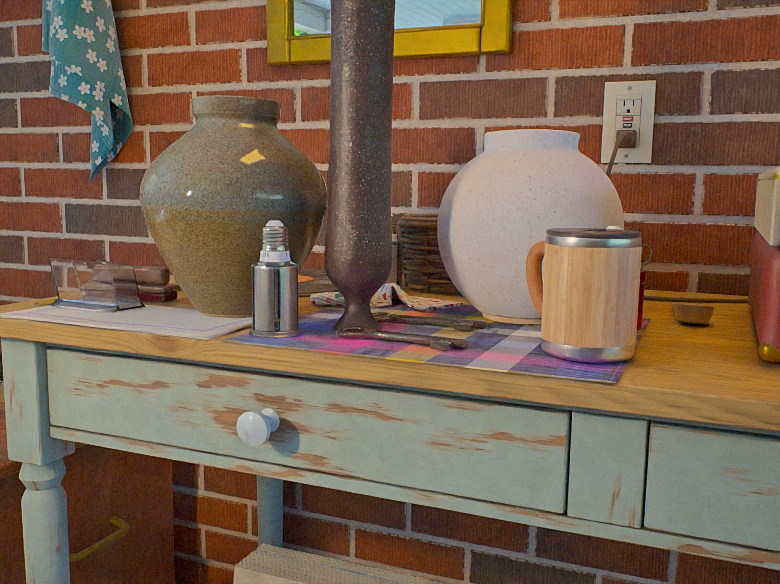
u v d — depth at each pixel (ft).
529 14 3.820
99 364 2.745
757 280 2.517
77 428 2.826
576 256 2.084
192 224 2.529
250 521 4.880
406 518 4.448
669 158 3.653
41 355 2.832
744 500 1.965
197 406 2.600
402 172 4.184
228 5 4.480
